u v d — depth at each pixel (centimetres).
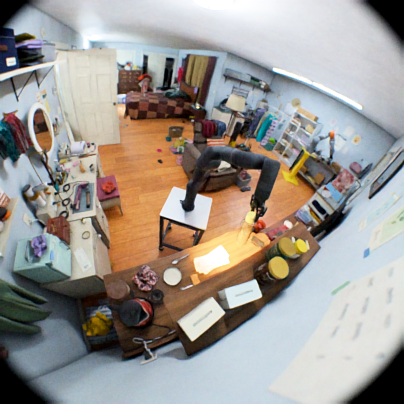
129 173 263.5
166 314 71.7
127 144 327.4
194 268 94.9
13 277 46.4
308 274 50.0
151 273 84.5
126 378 27.5
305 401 6.0
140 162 291.3
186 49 468.8
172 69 616.5
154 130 401.0
